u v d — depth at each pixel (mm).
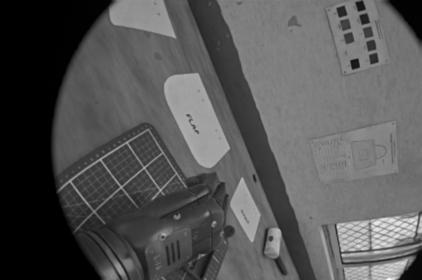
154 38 355
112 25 261
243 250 497
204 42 600
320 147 644
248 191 609
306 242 884
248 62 591
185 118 399
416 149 547
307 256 932
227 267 413
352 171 648
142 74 313
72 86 195
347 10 444
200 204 161
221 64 619
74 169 184
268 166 748
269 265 632
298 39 520
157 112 331
